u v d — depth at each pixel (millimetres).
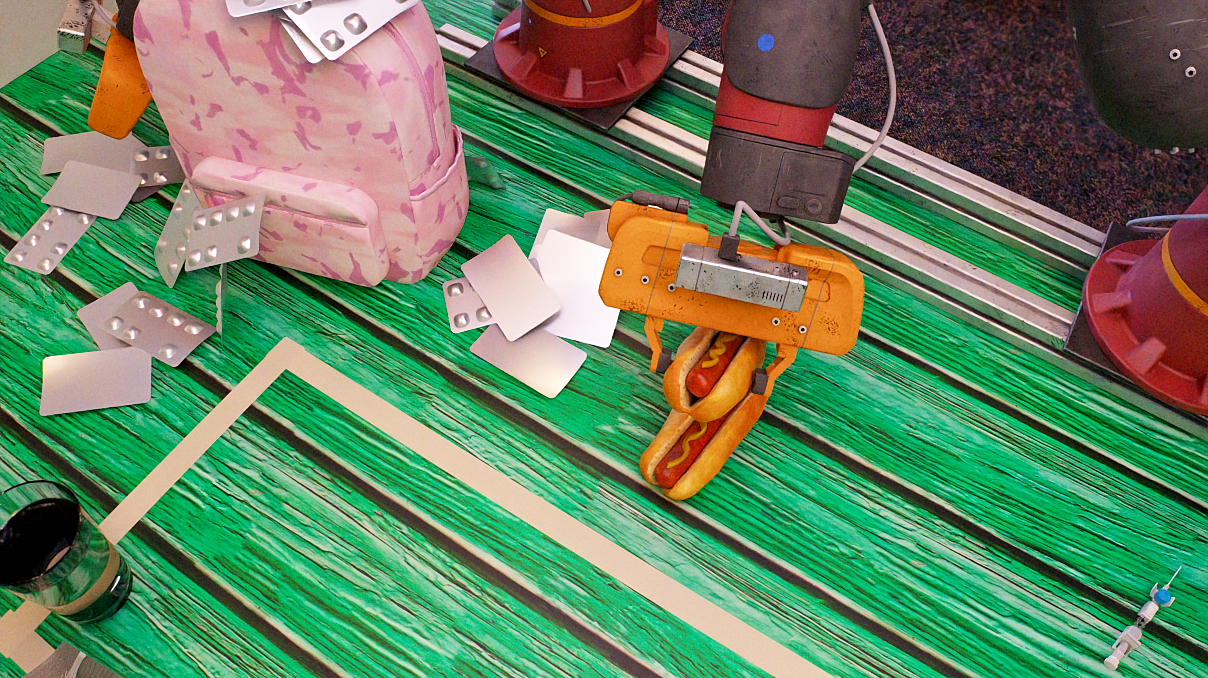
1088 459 814
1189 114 554
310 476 771
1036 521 776
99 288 877
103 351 818
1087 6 567
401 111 713
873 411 834
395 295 888
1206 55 531
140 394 805
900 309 906
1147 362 803
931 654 705
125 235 918
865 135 996
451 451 791
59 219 925
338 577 721
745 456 801
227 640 687
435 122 763
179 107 757
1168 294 781
